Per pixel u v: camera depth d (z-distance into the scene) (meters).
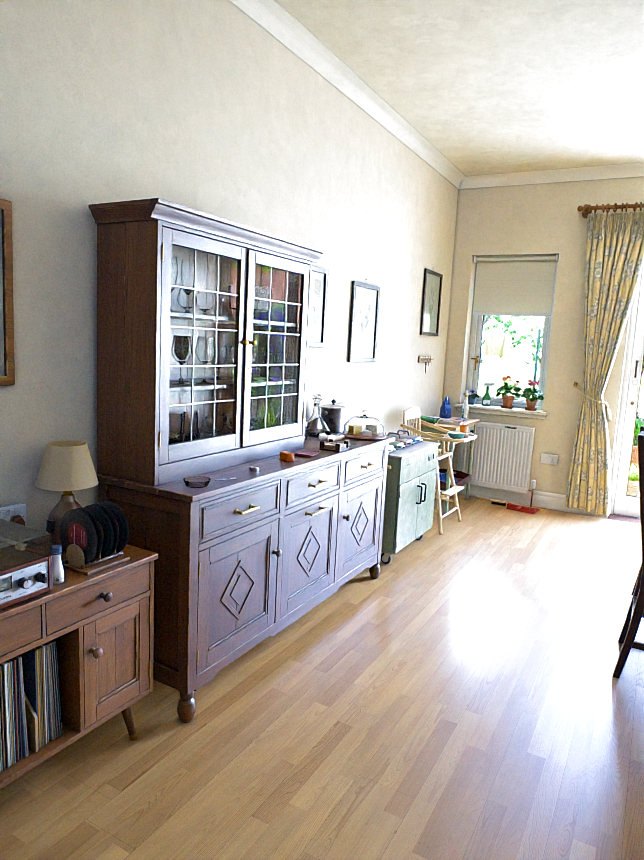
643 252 4.901
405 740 2.198
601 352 5.124
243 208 2.937
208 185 2.702
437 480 4.684
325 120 3.500
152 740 2.125
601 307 5.088
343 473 3.124
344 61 3.410
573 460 5.329
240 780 1.954
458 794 1.939
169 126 2.458
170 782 1.928
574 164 5.044
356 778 1.991
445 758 2.110
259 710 2.333
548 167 5.169
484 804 1.901
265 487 2.500
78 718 1.859
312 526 2.919
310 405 3.726
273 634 2.697
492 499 5.645
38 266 2.021
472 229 5.683
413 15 2.889
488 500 5.785
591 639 3.052
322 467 2.920
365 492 3.402
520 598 3.522
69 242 2.114
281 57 3.062
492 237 5.602
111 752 2.051
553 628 3.156
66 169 2.069
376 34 3.089
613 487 5.459
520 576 3.868
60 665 1.875
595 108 3.865
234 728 2.217
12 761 1.703
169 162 2.481
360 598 3.415
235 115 2.806
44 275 2.045
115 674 1.978
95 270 2.225
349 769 2.032
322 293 3.676
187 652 2.179
